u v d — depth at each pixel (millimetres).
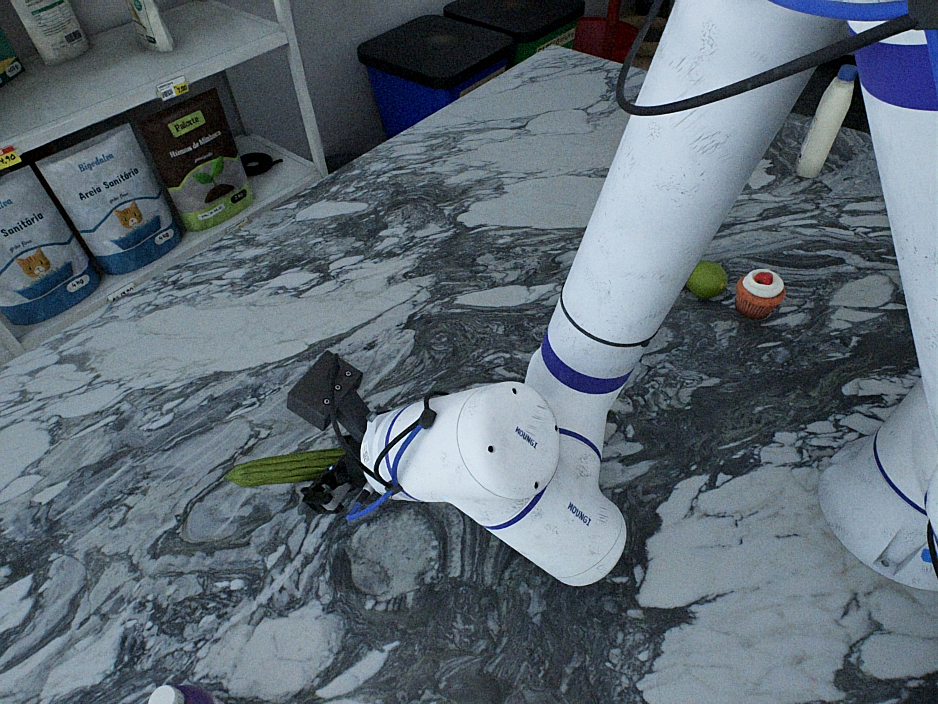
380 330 1005
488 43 1974
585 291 530
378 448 585
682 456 831
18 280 1291
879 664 654
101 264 1450
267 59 1904
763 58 351
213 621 701
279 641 685
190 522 784
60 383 946
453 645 677
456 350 971
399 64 1900
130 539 771
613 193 465
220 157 1520
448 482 516
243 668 667
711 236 470
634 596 708
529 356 958
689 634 679
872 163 1297
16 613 713
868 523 705
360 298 1057
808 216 1180
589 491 596
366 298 1057
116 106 1250
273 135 2050
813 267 1081
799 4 233
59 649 685
